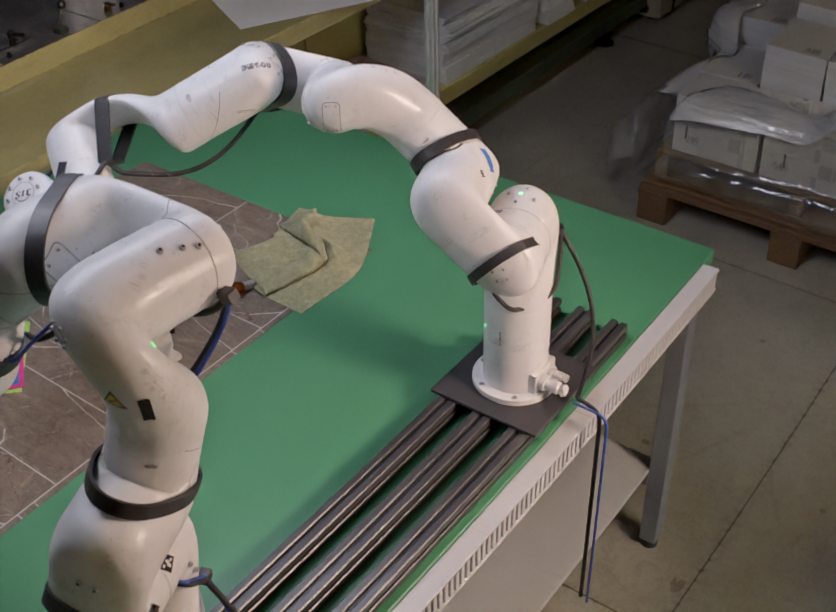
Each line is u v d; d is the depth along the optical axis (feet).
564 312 6.126
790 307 10.295
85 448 5.329
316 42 11.750
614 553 8.005
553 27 13.221
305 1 9.732
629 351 5.863
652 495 7.726
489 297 5.130
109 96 4.809
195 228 3.041
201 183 7.307
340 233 6.783
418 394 5.612
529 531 7.201
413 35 11.791
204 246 3.029
